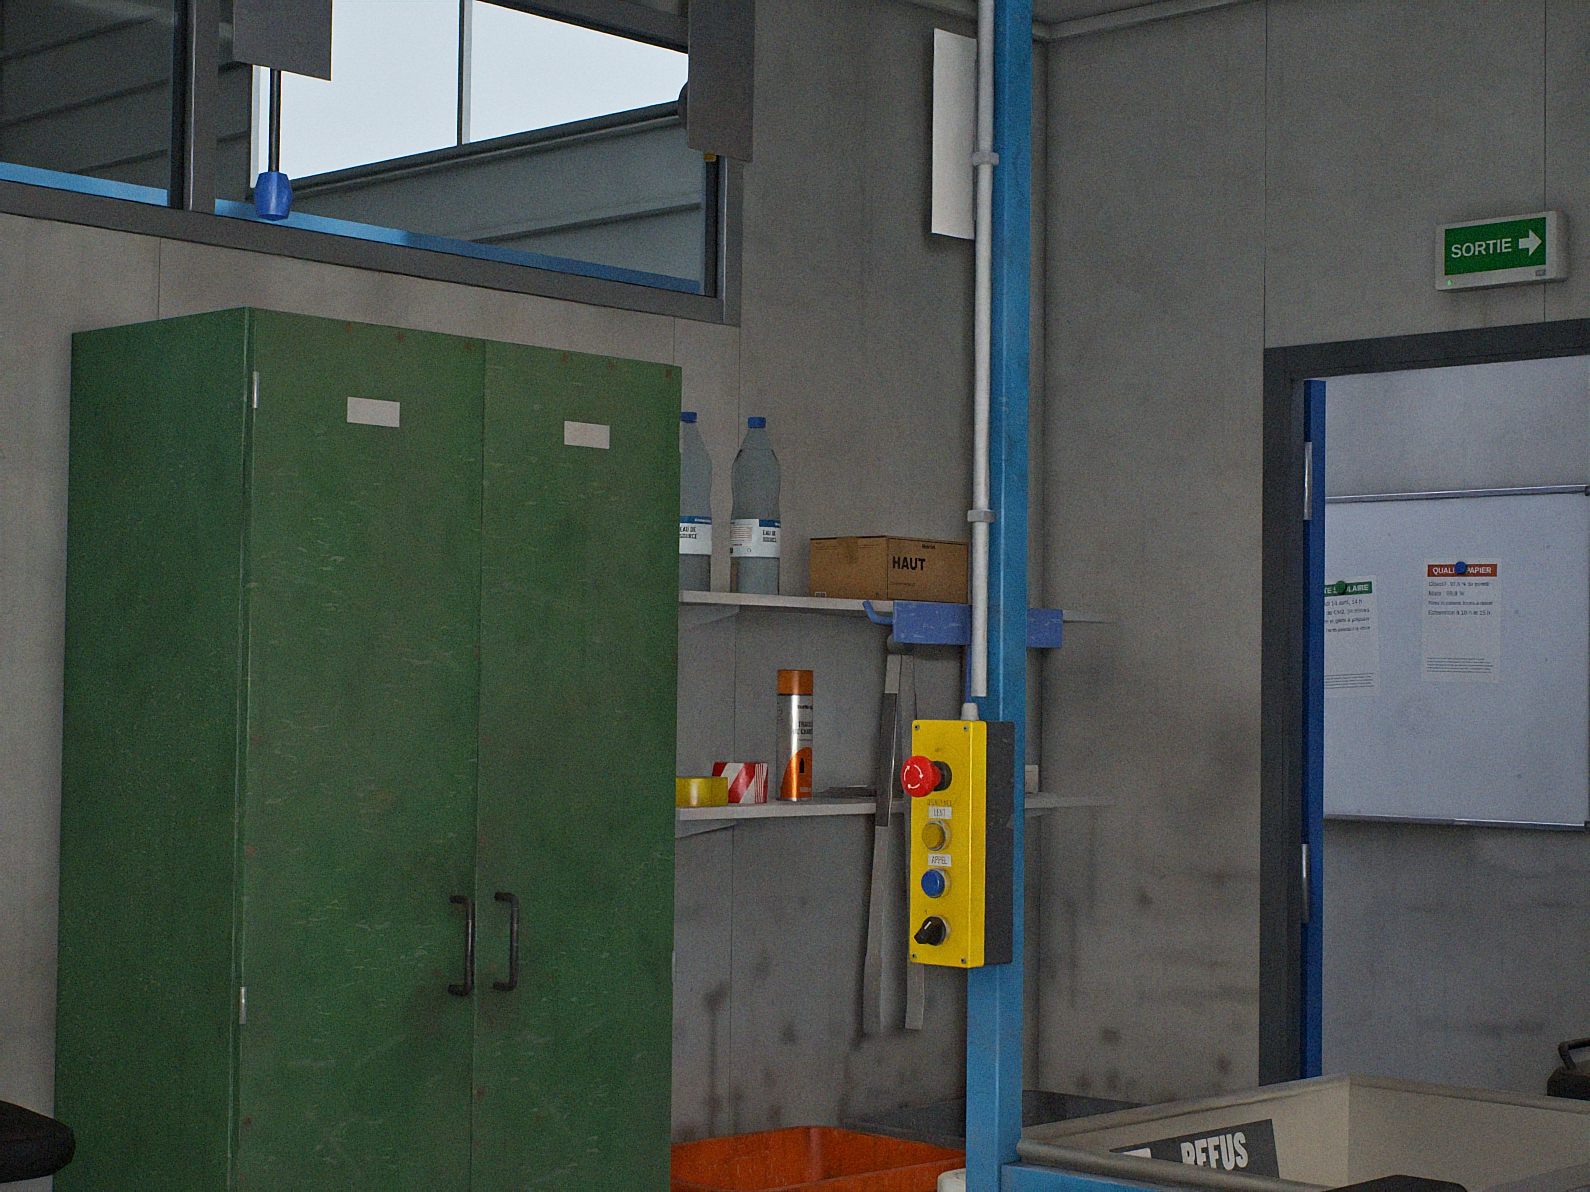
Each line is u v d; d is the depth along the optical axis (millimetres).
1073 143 5508
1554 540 6244
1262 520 5154
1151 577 5334
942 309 5301
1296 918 5130
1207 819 5221
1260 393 5172
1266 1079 5103
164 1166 3638
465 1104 3807
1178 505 5295
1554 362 6274
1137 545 5360
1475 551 6384
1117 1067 5348
